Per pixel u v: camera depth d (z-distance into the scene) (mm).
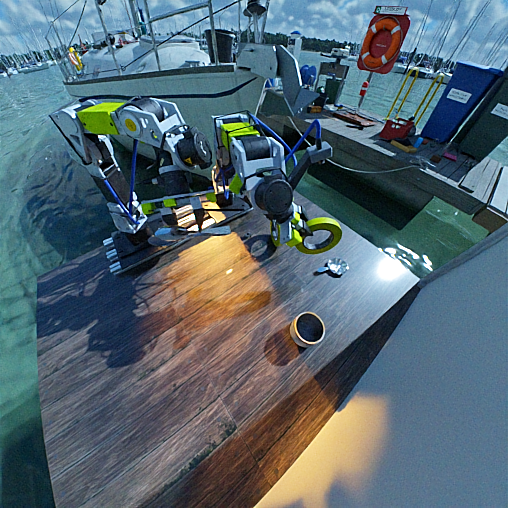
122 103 297
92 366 409
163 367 419
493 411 141
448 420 172
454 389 197
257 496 292
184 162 328
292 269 609
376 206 2467
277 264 620
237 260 624
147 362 423
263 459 327
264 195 266
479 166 1920
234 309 517
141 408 367
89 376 395
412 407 228
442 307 376
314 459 290
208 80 1107
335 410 379
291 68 783
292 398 392
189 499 285
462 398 179
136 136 287
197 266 603
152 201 357
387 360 389
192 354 440
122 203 451
